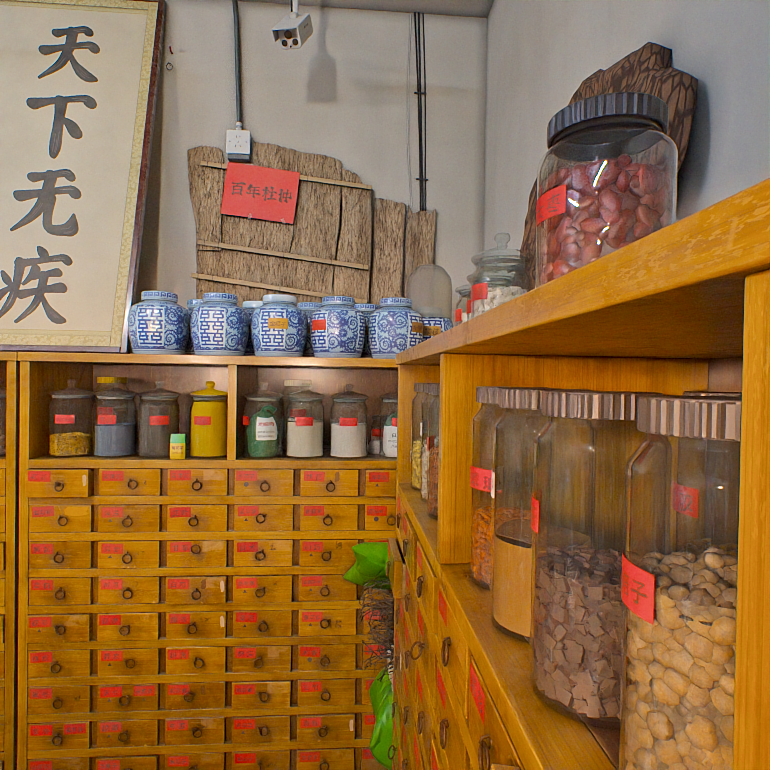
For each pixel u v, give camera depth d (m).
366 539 1.701
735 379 0.729
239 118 2.054
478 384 0.756
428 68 2.133
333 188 2.086
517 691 0.449
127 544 1.641
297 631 1.702
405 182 2.133
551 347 0.590
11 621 1.621
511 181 1.797
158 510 1.646
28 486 1.599
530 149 1.614
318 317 1.708
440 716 0.729
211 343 1.668
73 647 1.636
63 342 1.718
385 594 1.585
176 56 2.058
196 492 1.658
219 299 1.696
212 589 1.658
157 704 1.659
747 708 0.178
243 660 1.676
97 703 1.645
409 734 1.050
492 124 2.046
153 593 1.653
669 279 0.214
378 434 1.904
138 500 1.645
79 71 1.938
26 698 1.627
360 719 1.721
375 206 2.114
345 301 1.731
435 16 2.132
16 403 1.616
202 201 2.043
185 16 2.059
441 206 2.145
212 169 2.053
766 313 0.173
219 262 2.038
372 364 1.687
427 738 0.834
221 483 1.663
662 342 0.493
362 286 2.072
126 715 1.651
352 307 1.743
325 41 2.101
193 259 2.074
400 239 2.113
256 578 1.668
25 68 1.924
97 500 1.635
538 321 0.360
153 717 1.658
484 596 0.645
